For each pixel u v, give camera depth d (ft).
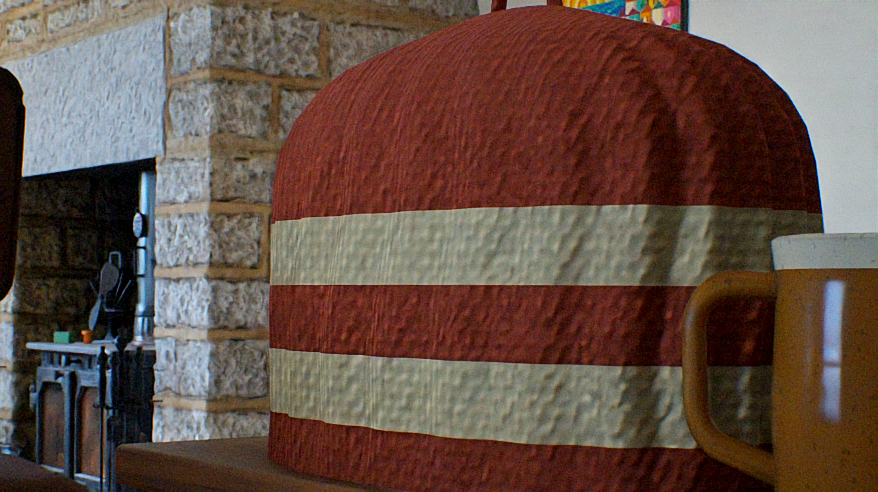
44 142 15.161
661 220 2.004
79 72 14.501
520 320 2.051
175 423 12.815
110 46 13.932
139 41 13.468
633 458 1.985
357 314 2.286
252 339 12.672
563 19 2.212
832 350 1.707
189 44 12.753
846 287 1.701
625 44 2.103
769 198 2.048
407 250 2.192
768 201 2.046
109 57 13.975
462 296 2.106
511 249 2.083
